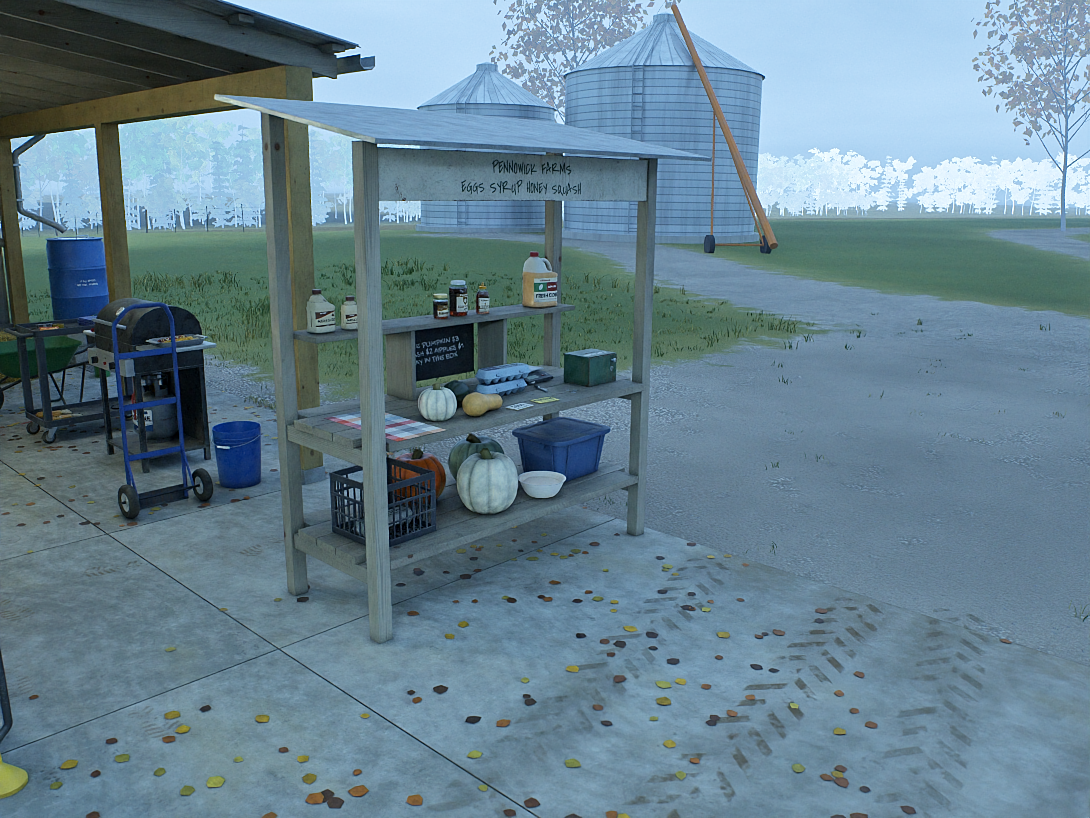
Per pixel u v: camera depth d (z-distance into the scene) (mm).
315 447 3891
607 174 4340
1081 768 2960
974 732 3178
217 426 5789
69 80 6585
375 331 3499
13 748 3002
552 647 3779
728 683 3510
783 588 4363
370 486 3633
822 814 2754
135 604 4094
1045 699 3385
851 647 3791
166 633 3833
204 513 5264
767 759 3031
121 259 7457
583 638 3858
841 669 3613
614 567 4593
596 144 4166
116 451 6466
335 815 2728
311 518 4233
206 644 3749
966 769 2968
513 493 4311
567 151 3754
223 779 2878
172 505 5386
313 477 5846
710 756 3047
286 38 5361
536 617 4044
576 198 4211
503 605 4157
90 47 5550
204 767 2941
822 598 4255
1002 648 3778
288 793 2824
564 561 4660
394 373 4400
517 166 3906
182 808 2738
